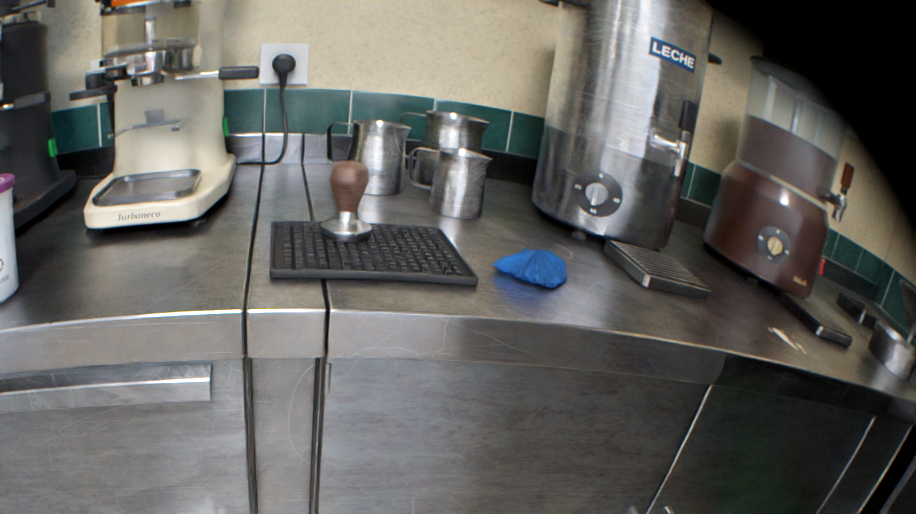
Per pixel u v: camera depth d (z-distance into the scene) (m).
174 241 0.586
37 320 0.452
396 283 0.519
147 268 0.529
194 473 0.615
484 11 0.696
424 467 0.636
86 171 0.855
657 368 0.530
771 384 0.547
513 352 0.512
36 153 0.646
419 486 0.657
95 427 0.558
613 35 0.474
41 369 0.479
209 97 0.628
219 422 0.570
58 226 0.652
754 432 0.630
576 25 0.505
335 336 0.490
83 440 0.567
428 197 0.774
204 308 0.464
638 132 0.557
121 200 0.574
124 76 0.481
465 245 0.621
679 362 0.525
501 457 0.634
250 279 0.511
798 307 0.664
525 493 0.679
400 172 0.744
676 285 0.595
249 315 0.468
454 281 0.524
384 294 0.499
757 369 0.531
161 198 0.580
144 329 0.466
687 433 0.627
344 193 0.537
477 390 0.566
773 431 0.630
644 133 0.556
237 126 0.854
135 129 0.627
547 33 0.720
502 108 0.847
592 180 0.636
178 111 0.616
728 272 0.759
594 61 0.520
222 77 0.538
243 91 0.804
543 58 0.762
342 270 0.511
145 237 0.599
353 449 0.610
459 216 0.699
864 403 0.570
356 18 0.713
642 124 0.547
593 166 0.624
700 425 0.616
